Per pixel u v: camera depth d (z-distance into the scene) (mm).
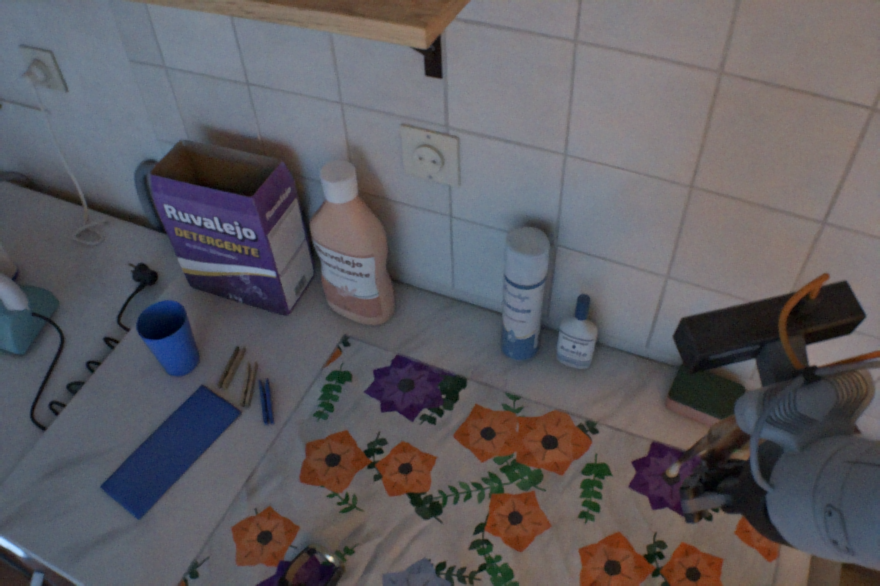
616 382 1017
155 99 1090
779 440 420
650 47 707
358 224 964
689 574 827
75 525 895
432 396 1014
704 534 859
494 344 1071
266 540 879
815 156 711
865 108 653
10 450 1007
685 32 680
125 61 1057
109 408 1017
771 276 843
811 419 418
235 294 1130
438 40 804
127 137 1196
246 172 1059
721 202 802
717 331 446
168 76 1042
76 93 1168
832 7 601
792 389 412
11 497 923
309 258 1139
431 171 944
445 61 826
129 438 983
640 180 829
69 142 1286
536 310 971
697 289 909
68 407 1020
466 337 1082
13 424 1037
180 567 857
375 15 587
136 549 873
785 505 405
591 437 959
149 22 975
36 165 1401
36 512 908
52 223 1339
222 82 1002
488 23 767
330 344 1082
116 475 937
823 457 389
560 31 737
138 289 1189
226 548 872
